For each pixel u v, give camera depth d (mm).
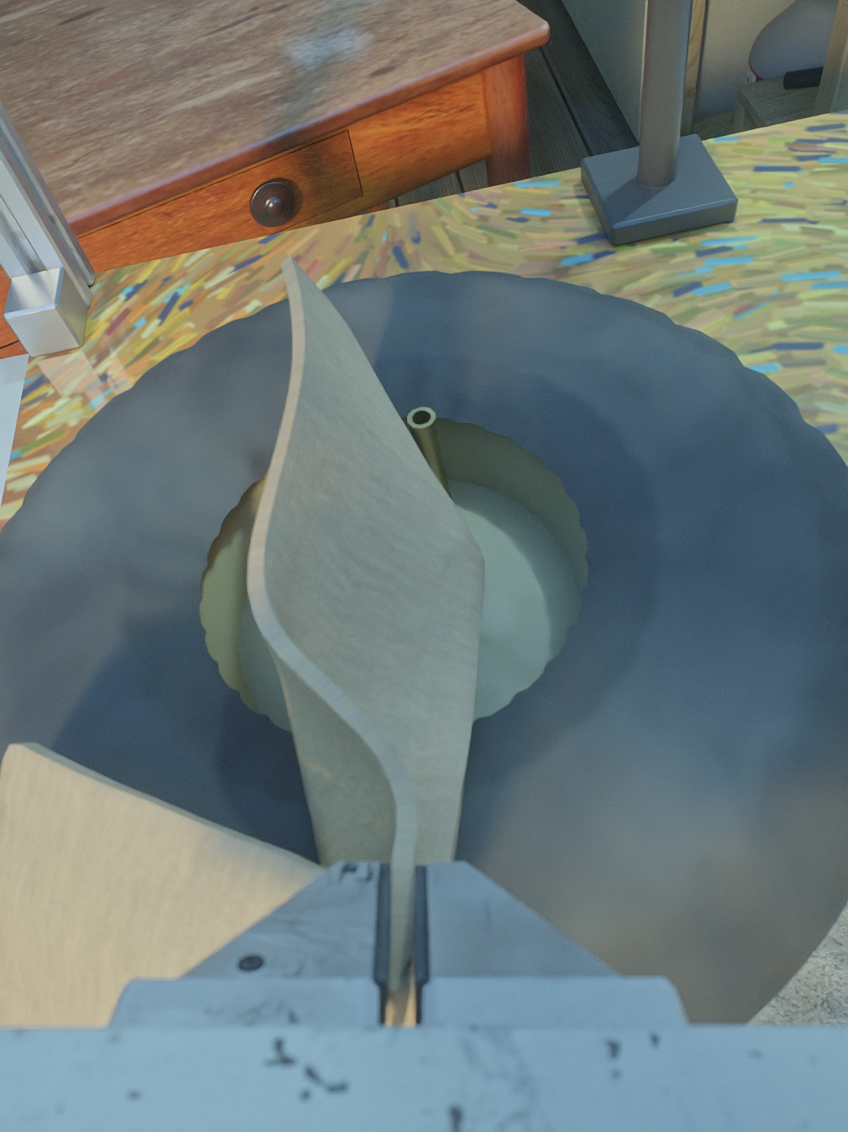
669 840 166
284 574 172
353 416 201
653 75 366
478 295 266
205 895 154
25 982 179
